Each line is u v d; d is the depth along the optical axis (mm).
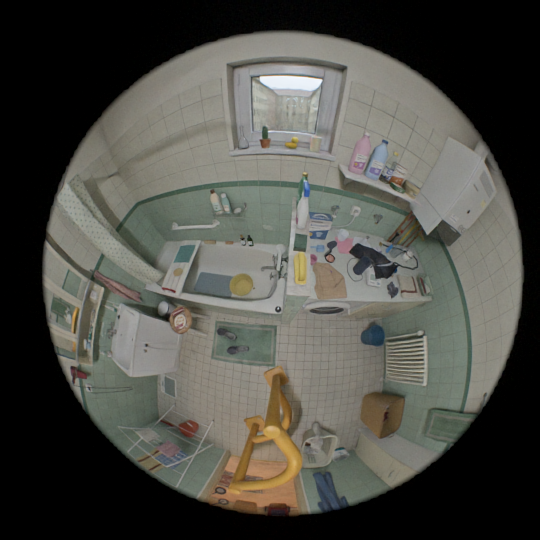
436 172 373
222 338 1462
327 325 1597
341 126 430
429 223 561
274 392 771
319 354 1430
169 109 228
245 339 1479
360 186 745
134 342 617
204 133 465
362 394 1148
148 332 819
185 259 1270
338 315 1614
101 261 507
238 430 904
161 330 1001
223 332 1434
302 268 536
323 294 826
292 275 614
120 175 464
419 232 915
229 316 1600
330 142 582
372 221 992
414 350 904
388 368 1098
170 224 1166
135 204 800
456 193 275
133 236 882
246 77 206
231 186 843
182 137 445
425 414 349
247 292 1516
